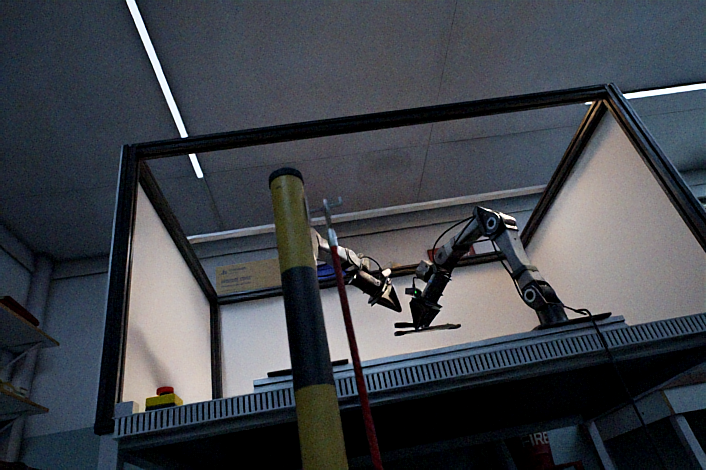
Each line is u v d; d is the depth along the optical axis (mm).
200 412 1028
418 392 1089
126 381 1245
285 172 698
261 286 2587
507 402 1566
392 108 2481
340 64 2198
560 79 2516
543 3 2117
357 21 2032
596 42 2353
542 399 1633
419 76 2336
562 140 2946
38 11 1777
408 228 3220
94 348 2764
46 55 1921
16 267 2766
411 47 2188
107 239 2977
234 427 1049
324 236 3165
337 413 531
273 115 2381
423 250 3127
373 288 1644
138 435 1016
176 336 1741
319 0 1925
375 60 2213
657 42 2424
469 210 3301
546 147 2976
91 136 2293
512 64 2375
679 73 2638
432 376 1068
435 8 2045
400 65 2262
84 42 1903
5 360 2551
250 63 2112
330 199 3034
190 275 2083
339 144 2634
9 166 2361
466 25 2141
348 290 2457
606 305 1863
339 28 2045
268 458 1656
